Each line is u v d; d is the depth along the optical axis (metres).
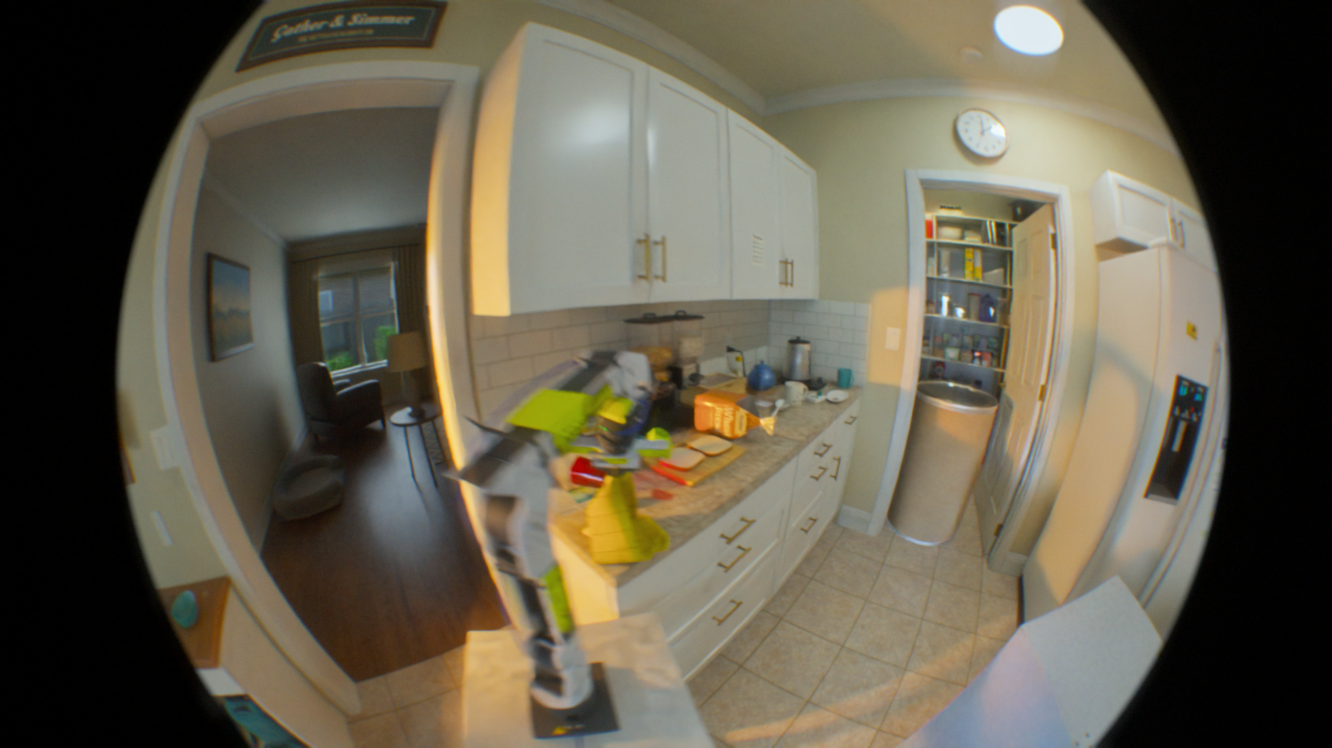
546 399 0.391
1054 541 0.814
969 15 0.411
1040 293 1.116
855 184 1.535
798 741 0.719
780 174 1.373
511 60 0.547
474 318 0.892
